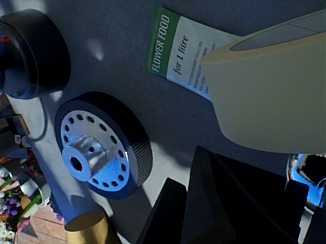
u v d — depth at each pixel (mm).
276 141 108
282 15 190
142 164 300
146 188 344
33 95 319
